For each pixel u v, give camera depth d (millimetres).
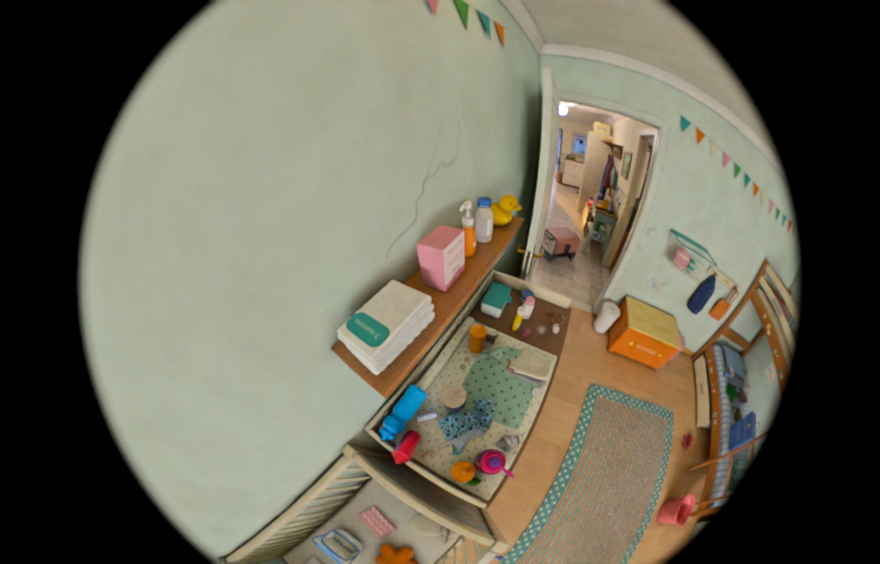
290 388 318
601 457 863
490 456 387
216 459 134
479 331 788
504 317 1031
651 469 550
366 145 303
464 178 618
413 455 554
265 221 214
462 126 502
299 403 344
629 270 1435
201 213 127
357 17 126
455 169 558
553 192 5282
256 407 246
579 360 1579
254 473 216
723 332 661
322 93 190
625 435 916
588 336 1753
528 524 624
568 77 829
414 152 404
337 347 389
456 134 496
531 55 725
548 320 984
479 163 665
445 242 436
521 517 684
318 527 421
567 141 5209
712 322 823
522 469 984
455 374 798
